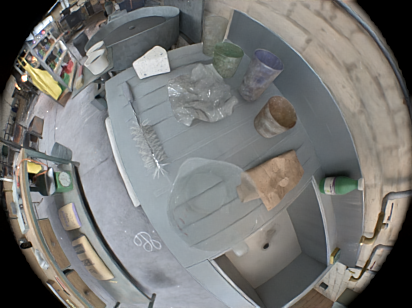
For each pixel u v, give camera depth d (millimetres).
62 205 719
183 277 876
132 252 890
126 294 563
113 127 288
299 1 100
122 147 280
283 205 284
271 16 221
